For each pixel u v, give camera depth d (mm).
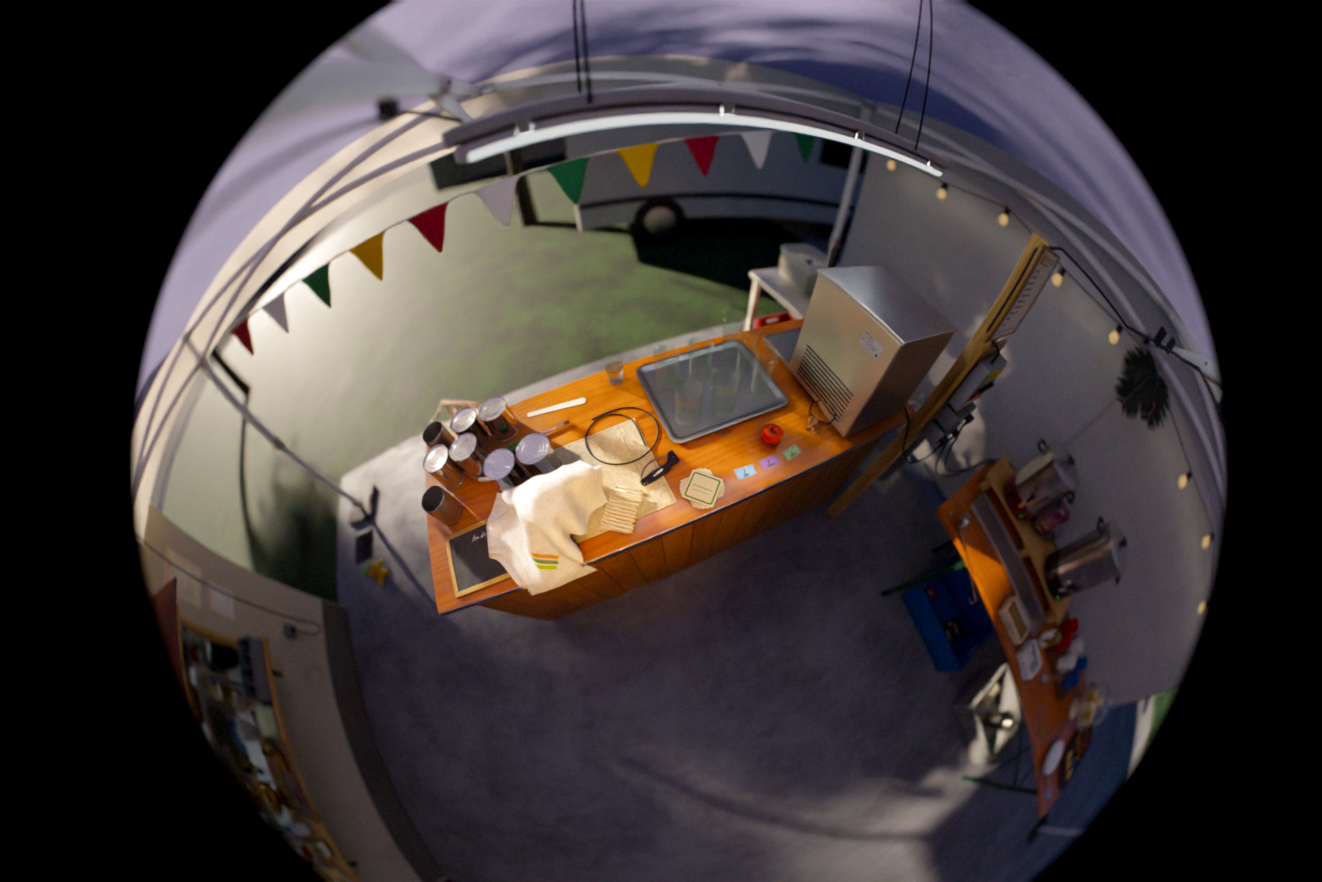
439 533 862
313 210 443
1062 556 723
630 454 999
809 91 820
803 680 1436
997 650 1344
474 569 808
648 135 2389
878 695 1347
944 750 1072
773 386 1128
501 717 1297
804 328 977
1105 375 544
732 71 735
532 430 1049
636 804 1092
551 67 539
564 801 1069
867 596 1644
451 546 837
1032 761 731
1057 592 709
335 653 1143
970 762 962
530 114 251
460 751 1143
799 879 728
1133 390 366
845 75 634
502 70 447
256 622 581
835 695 1378
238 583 539
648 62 637
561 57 491
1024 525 934
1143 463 390
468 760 1121
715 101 315
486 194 932
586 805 1069
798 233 4076
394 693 1248
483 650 1482
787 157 2750
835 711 1331
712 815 1055
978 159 612
